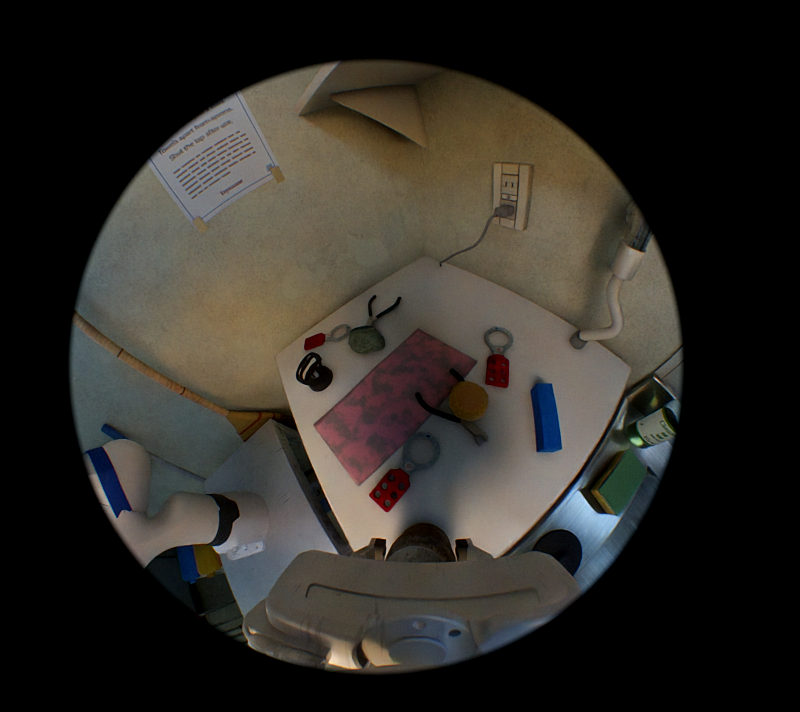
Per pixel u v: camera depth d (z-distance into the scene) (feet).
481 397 0.820
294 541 1.153
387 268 1.867
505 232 1.061
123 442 0.613
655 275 0.400
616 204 0.402
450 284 1.441
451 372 1.004
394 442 0.923
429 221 1.574
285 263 1.338
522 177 0.670
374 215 1.441
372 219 1.457
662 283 0.381
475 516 0.643
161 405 1.321
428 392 1.012
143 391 1.148
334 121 0.810
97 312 0.646
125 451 0.592
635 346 0.657
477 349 1.064
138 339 0.951
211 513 0.919
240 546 1.088
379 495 0.808
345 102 0.598
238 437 2.143
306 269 1.460
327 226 1.321
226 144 0.623
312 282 1.560
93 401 0.825
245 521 1.117
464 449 0.810
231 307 1.299
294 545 1.135
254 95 0.481
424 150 1.030
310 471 3.803
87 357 0.689
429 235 1.711
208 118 0.451
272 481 1.483
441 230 1.540
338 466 0.940
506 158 0.690
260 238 1.126
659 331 0.485
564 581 0.170
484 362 1.007
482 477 0.720
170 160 0.495
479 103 0.517
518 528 0.558
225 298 1.232
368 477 0.866
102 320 0.696
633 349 0.676
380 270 1.841
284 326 1.669
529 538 0.671
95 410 0.860
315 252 1.409
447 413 0.899
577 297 0.889
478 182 0.945
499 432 0.795
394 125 0.790
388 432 0.959
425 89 0.608
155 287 0.875
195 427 1.685
